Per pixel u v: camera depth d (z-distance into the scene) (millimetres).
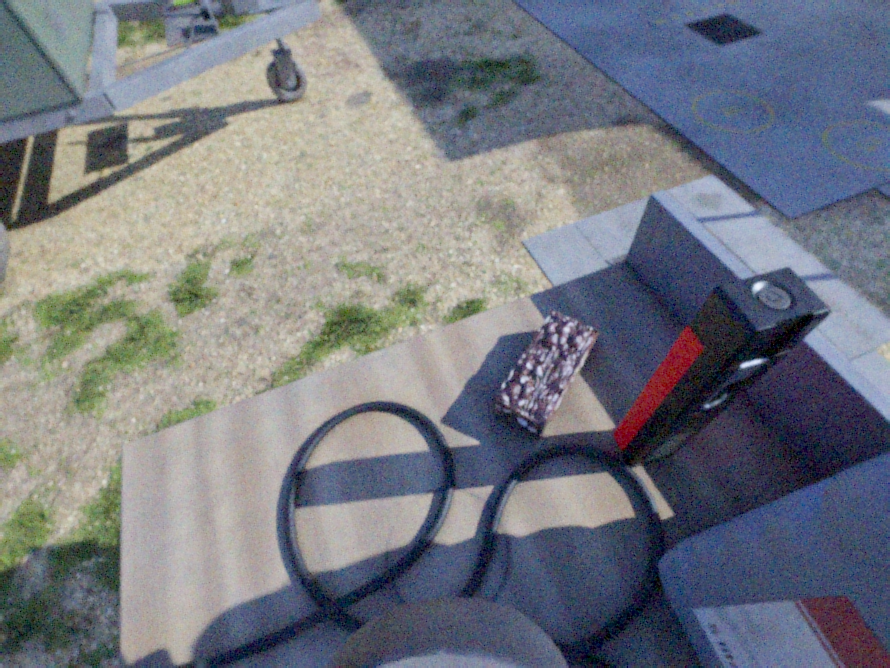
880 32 2301
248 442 362
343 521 324
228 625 293
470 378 381
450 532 315
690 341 219
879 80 2067
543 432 349
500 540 310
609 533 308
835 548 142
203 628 293
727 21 2481
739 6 2554
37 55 1361
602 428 350
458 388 377
